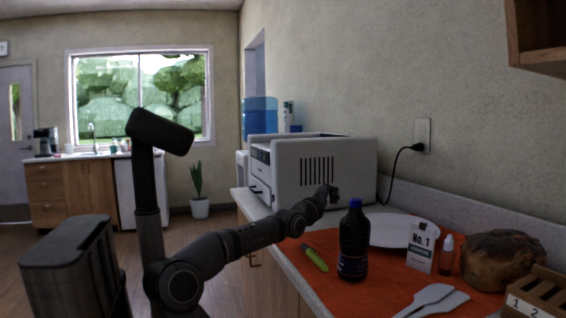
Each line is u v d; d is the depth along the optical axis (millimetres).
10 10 2658
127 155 3036
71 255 323
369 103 1214
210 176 3929
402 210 983
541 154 547
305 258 667
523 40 360
